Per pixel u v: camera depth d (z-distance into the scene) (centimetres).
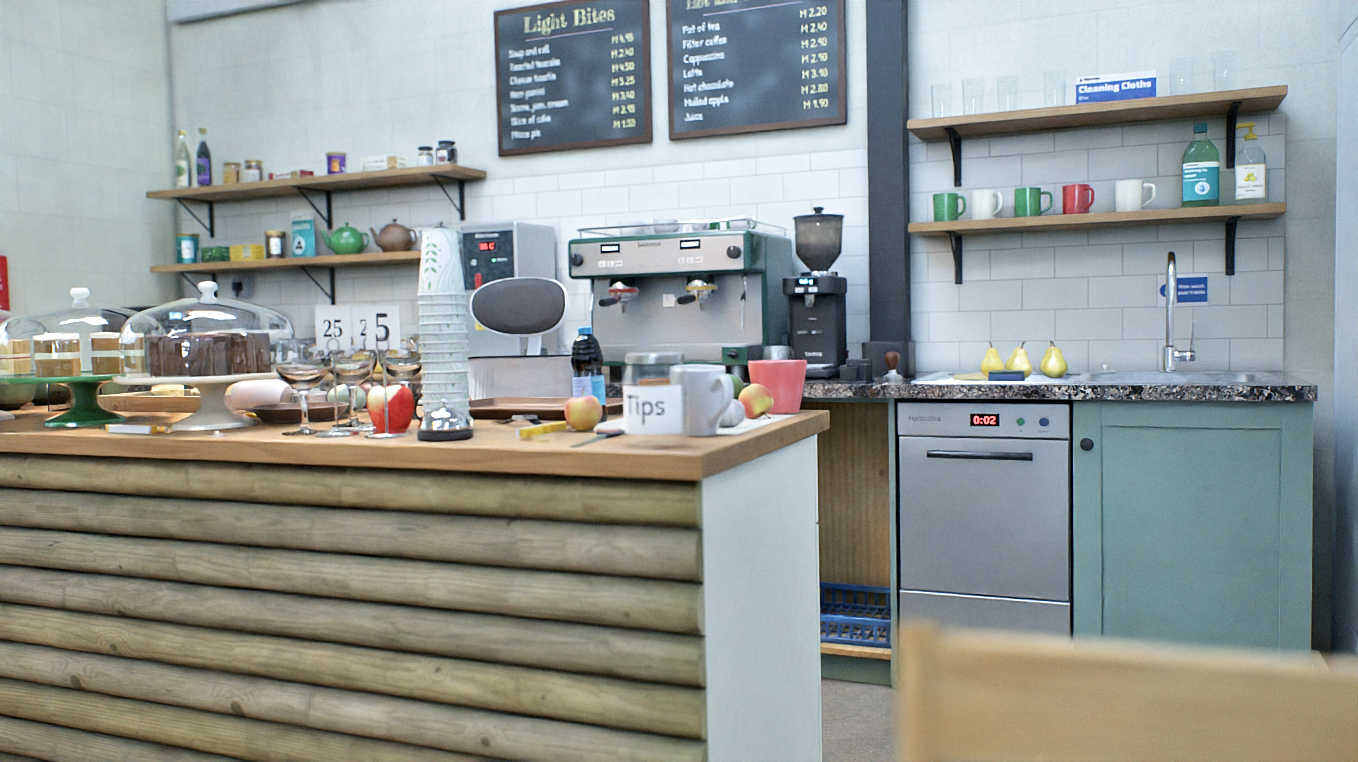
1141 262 328.1
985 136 344.6
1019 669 54.3
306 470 168.5
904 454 302.7
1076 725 53.1
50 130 427.2
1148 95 308.4
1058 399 299.1
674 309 351.2
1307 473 262.2
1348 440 278.3
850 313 364.6
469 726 158.8
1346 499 280.8
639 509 145.4
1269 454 265.9
